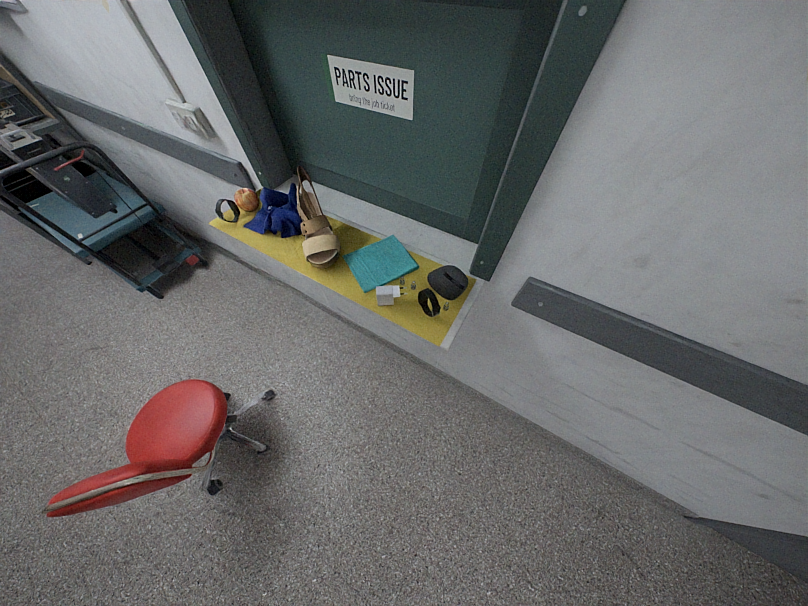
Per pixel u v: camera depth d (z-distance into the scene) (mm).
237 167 936
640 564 1055
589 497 1178
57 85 1327
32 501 1201
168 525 1146
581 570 1048
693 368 547
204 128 858
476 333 944
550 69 335
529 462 1257
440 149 616
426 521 1140
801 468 614
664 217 398
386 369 1526
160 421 973
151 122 1075
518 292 661
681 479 938
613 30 296
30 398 1463
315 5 531
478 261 653
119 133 1310
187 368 1547
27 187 1879
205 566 1071
